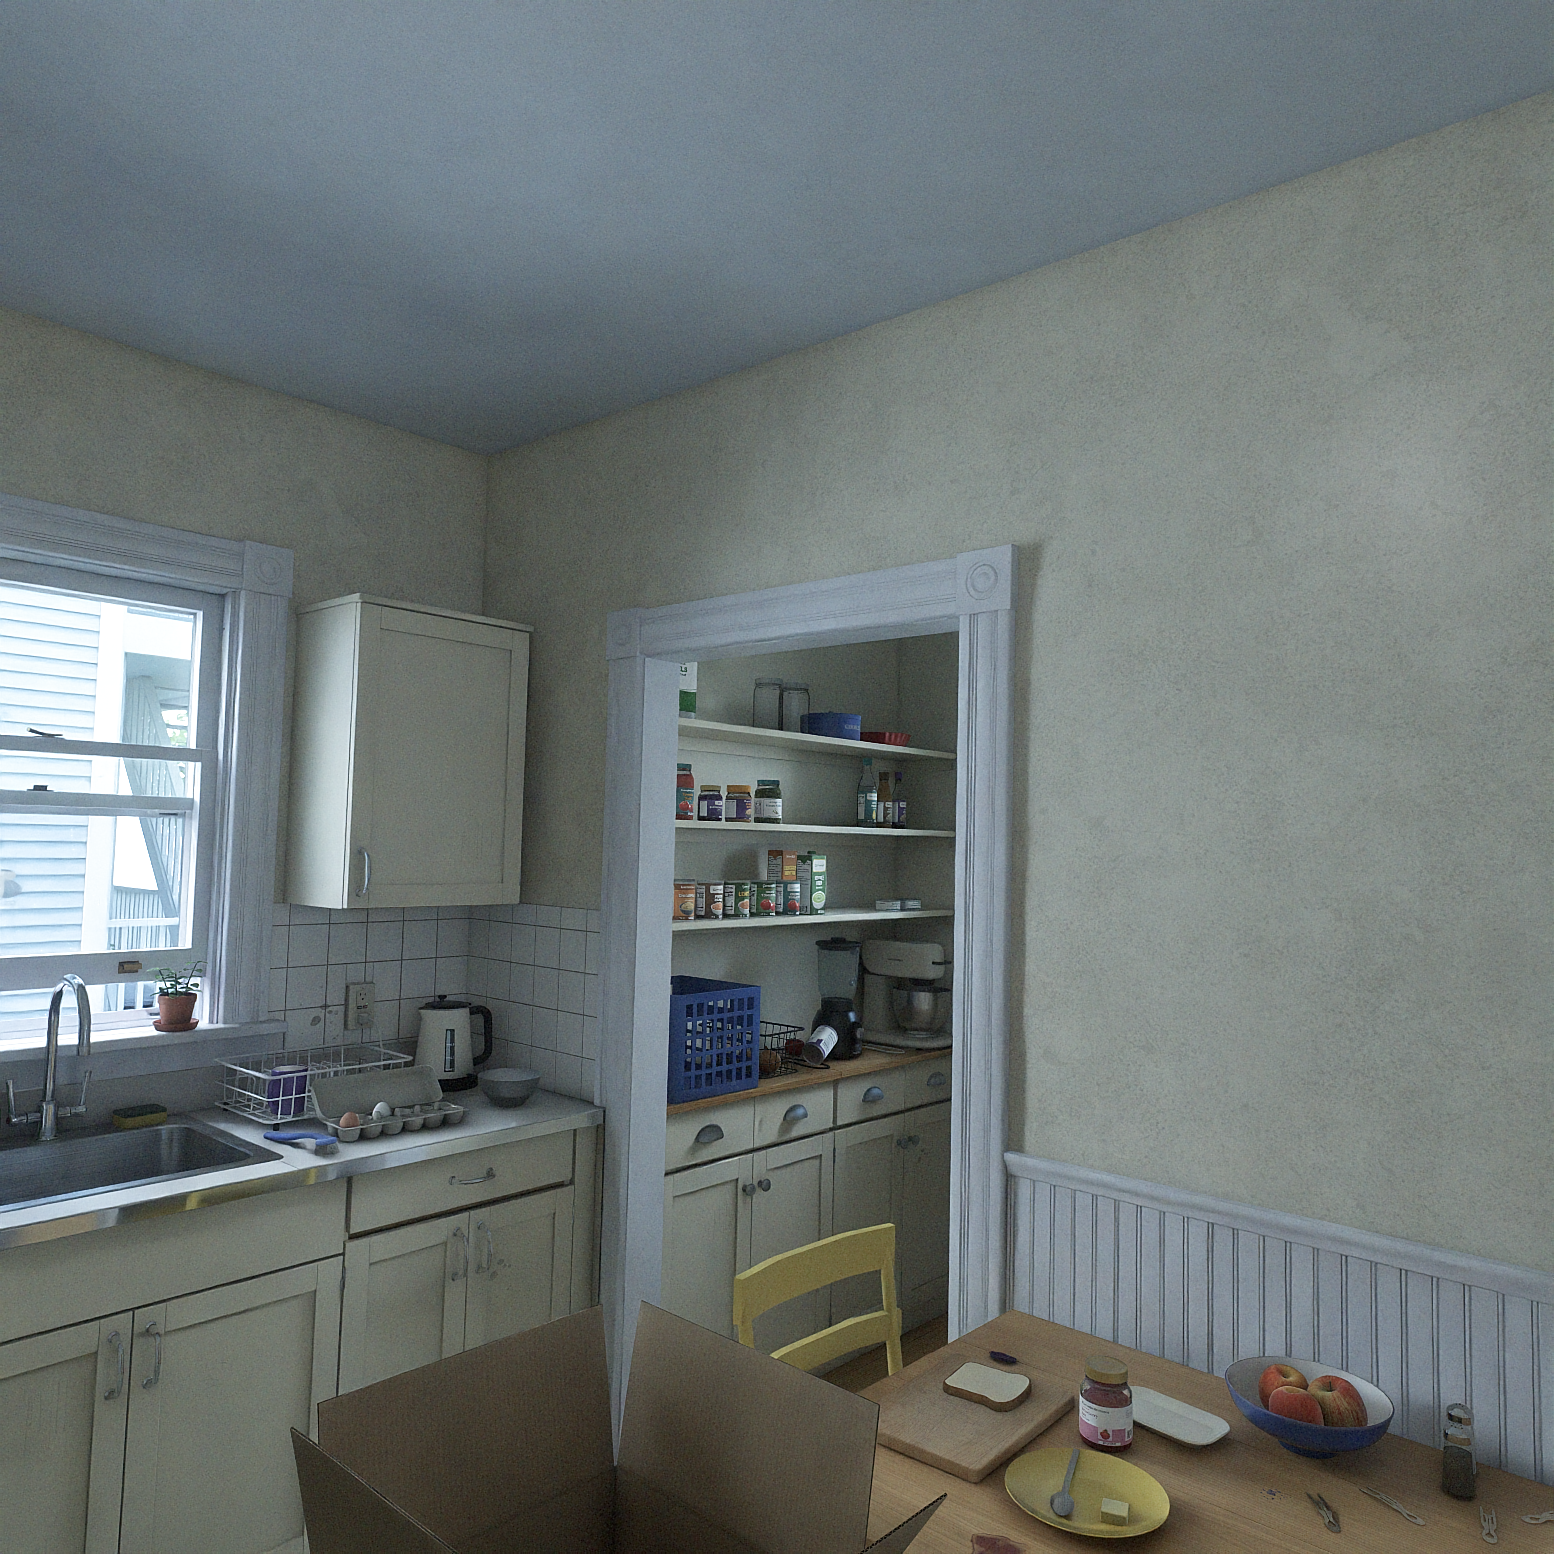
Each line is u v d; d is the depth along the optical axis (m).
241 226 2.193
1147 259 2.117
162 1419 2.200
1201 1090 1.963
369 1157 2.461
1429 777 1.764
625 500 3.052
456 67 1.721
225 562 2.890
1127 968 2.062
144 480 2.772
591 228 2.163
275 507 3.005
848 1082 3.594
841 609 2.524
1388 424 1.832
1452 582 1.759
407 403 3.072
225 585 2.897
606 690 3.058
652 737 2.976
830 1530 1.401
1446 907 1.739
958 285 2.346
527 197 2.064
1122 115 1.793
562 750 3.166
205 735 2.947
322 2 1.595
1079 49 1.648
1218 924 1.960
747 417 2.771
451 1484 1.472
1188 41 1.627
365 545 3.189
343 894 2.798
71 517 2.637
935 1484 1.548
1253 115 1.786
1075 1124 2.110
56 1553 2.068
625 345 2.672
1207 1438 1.675
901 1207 3.786
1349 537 1.859
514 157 1.944
